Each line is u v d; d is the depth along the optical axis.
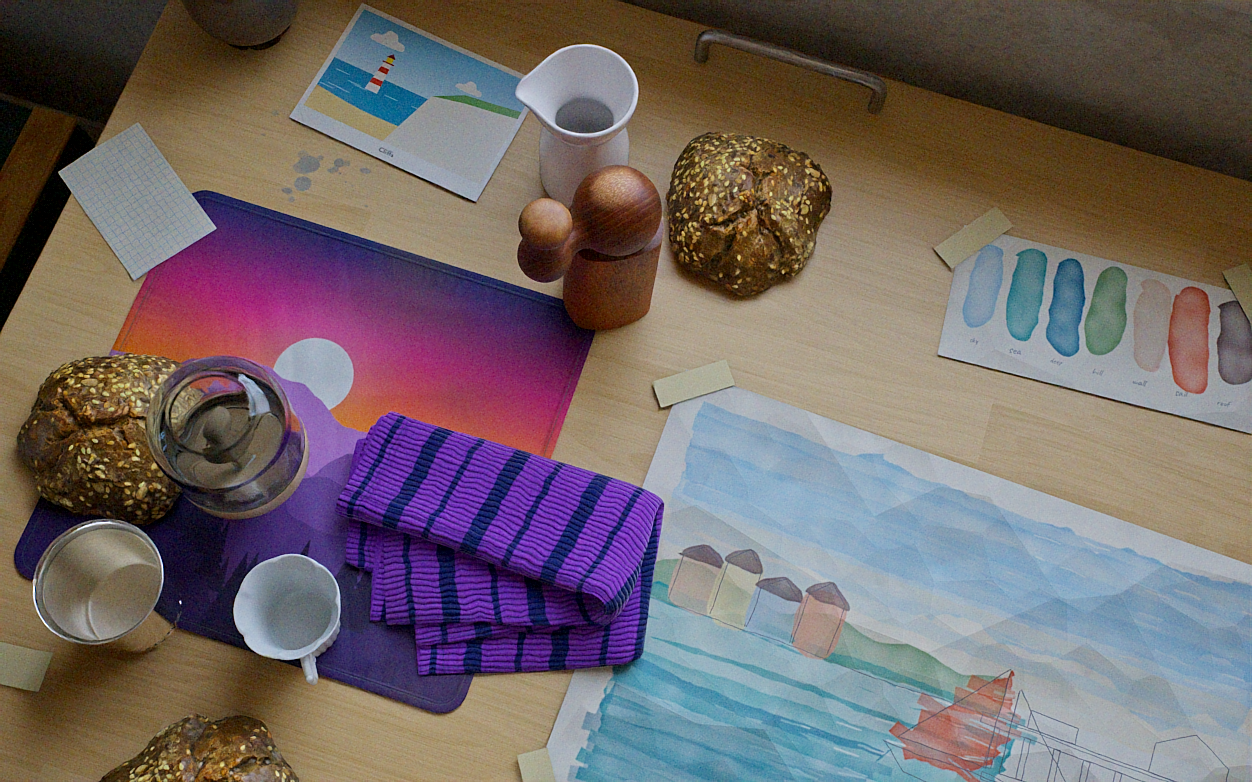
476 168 1.020
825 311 0.992
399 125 1.030
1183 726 0.902
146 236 0.997
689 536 0.935
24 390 0.959
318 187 1.014
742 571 0.928
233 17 0.981
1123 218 1.021
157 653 0.903
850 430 0.961
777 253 0.984
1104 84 1.030
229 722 0.876
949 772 0.889
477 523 0.902
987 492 0.949
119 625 0.892
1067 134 1.042
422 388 0.964
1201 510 0.951
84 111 1.641
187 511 0.932
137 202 1.005
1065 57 1.016
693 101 1.044
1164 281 1.003
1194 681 0.912
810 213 0.997
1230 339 0.990
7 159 1.386
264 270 0.989
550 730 0.893
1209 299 1.000
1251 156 1.053
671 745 0.890
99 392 0.915
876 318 0.991
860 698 0.903
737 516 0.940
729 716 0.897
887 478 0.950
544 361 0.972
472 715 0.895
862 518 0.941
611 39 1.060
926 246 1.010
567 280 0.944
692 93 1.046
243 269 0.989
